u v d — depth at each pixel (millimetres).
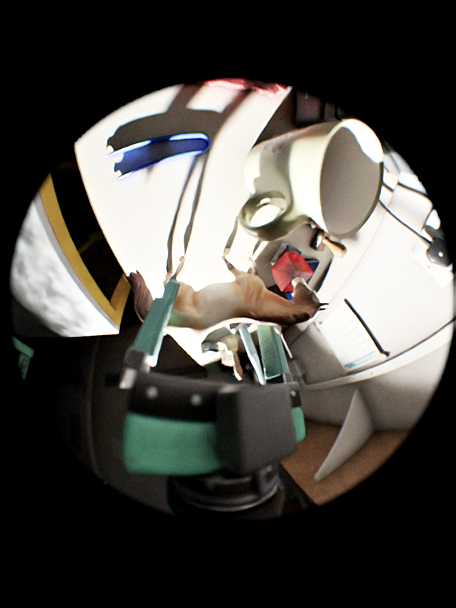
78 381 673
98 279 892
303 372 513
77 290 124
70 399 516
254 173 96
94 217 400
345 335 288
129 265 163
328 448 181
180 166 91
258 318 122
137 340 62
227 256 210
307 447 241
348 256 234
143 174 83
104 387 859
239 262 227
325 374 383
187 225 152
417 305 92
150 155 69
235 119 56
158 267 186
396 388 114
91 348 942
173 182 104
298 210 73
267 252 225
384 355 162
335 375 332
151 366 1114
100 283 931
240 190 132
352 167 52
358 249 201
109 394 827
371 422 143
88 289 150
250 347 336
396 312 141
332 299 333
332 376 346
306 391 506
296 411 64
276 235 93
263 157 72
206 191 124
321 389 400
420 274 79
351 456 99
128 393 889
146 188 97
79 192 252
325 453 167
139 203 107
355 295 249
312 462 157
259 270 256
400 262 117
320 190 106
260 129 68
